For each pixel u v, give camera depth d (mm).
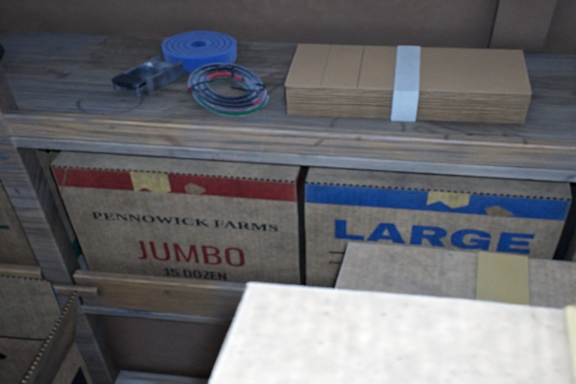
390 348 316
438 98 939
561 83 1038
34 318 1091
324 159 905
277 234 1078
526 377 303
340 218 1033
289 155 908
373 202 1000
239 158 924
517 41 1108
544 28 1083
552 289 772
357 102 954
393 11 1125
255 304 337
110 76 1082
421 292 773
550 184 971
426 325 326
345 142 882
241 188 1015
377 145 878
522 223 989
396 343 318
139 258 1166
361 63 993
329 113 975
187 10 1175
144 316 1225
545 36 1094
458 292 772
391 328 324
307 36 1186
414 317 329
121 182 1038
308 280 1149
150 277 1159
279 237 1082
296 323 327
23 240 1169
